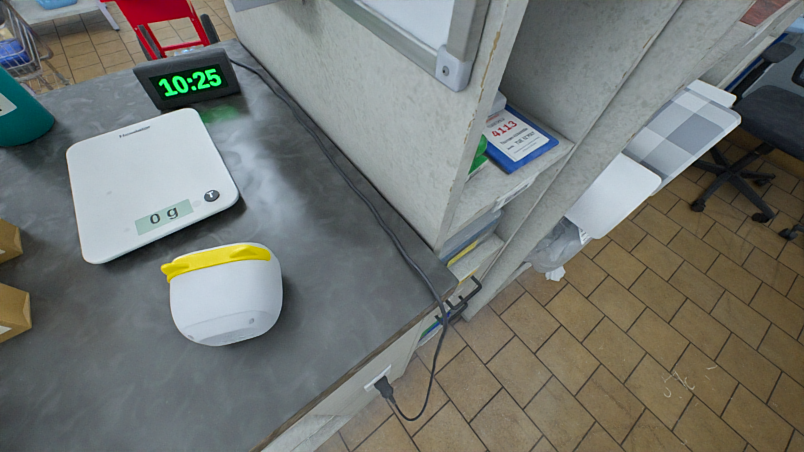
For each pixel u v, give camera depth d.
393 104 0.282
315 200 0.403
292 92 0.515
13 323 0.289
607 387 1.250
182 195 0.377
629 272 1.542
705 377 1.284
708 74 0.937
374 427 1.147
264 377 0.287
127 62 2.388
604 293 1.475
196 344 0.301
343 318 0.320
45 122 0.450
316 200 0.403
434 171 0.284
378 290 0.338
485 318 1.387
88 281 0.332
